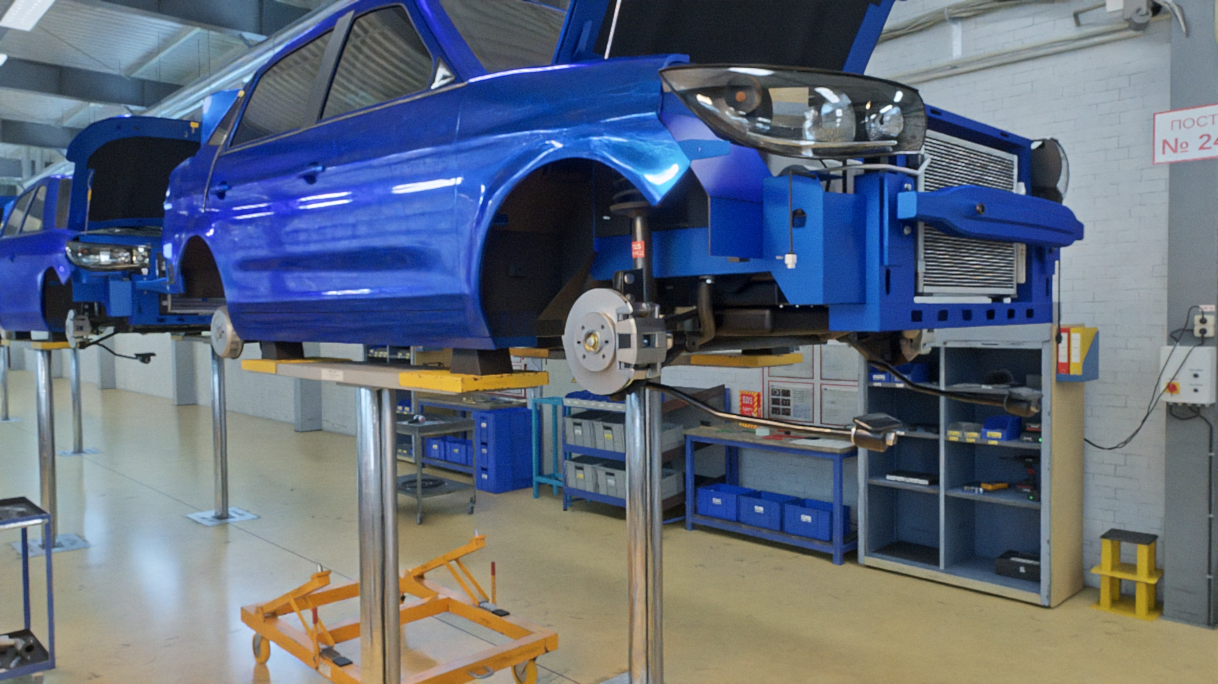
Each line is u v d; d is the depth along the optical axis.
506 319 2.412
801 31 2.846
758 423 2.061
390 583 2.967
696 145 1.770
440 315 2.442
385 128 2.618
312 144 2.978
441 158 2.377
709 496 7.120
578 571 6.121
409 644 4.805
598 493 7.639
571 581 5.895
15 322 7.006
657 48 2.493
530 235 2.465
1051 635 4.835
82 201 6.154
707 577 5.950
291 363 3.286
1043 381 5.200
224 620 5.223
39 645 4.446
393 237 2.571
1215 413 4.856
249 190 3.355
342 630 4.267
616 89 1.922
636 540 3.949
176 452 11.738
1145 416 5.036
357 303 2.773
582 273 2.473
